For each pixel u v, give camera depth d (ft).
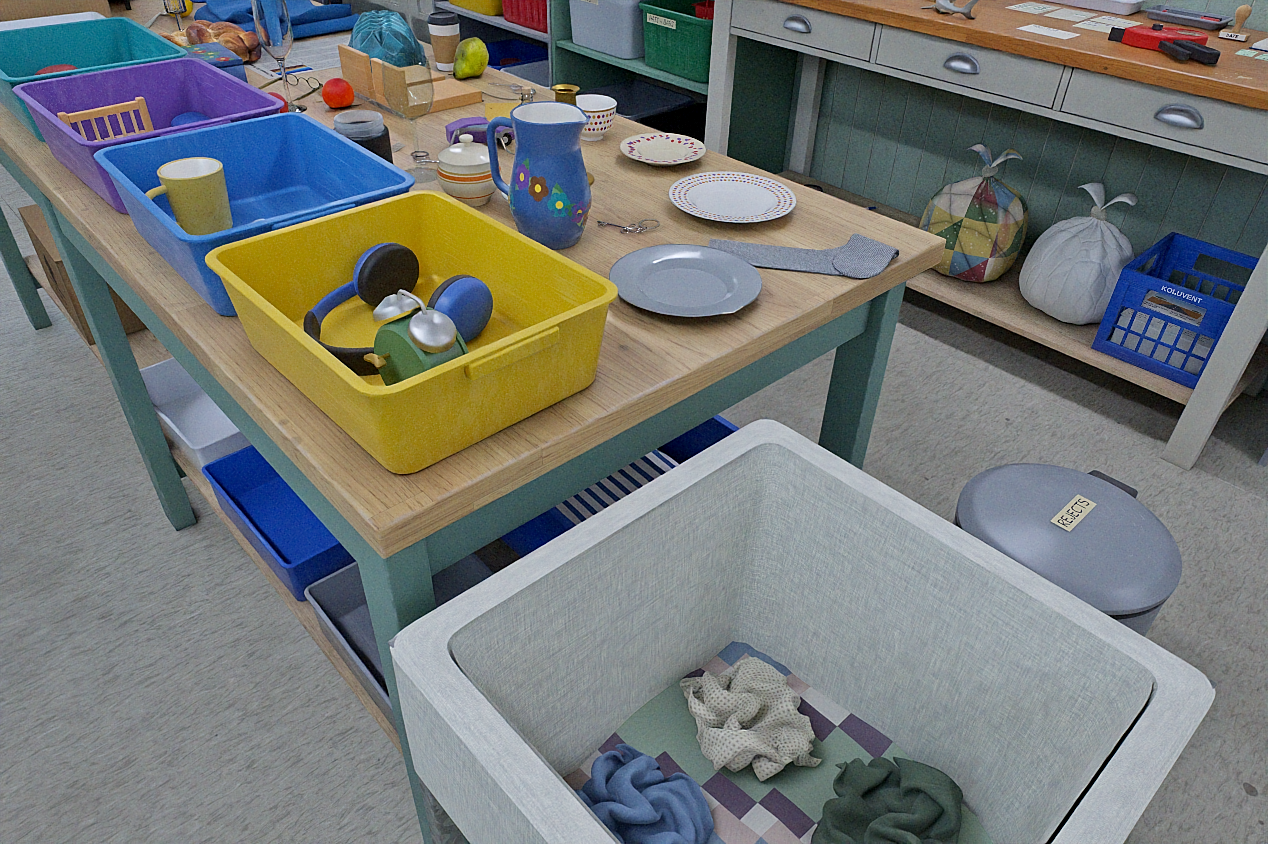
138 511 6.491
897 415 7.722
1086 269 7.715
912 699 3.017
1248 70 6.114
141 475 6.817
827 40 8.108
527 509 3.109
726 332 3.310
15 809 4.636
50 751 4.911
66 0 6.474
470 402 2.586
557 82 11.834
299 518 5.517
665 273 3.652
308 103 5.400
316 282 3.238
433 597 2.856
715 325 3.350
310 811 4.669
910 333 8.874
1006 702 2.715
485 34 14.047
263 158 4.120
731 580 3.308
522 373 2.683
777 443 3.080
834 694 3.314
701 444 5.419
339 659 4.673
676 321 3.366
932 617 2.815
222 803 4.692
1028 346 8.729
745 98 10.282
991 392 8.052
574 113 3.695
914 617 2.875
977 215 8.269
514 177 3.699
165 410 6.393
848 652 3.162
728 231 4.043
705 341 3.253
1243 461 7.319
